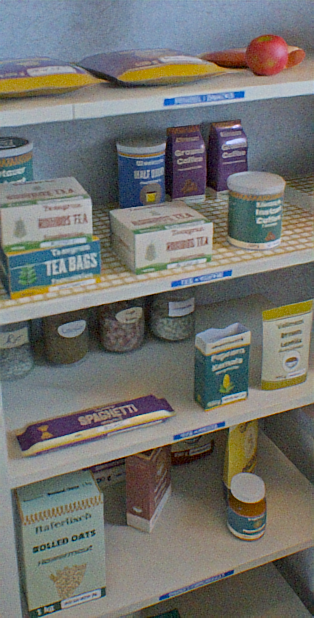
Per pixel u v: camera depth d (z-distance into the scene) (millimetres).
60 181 1098
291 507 1451
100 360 1387
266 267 1128
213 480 1537
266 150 1545
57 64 1018
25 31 1275
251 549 1349
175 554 1344
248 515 1359
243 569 1323
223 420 1192
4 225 986
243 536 1363
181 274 1078
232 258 1131
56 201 999
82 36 1317
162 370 1343
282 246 1173
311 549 1649
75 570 1218
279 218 1156
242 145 1419
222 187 1430
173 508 1460
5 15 1254
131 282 1056
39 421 1160
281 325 1230
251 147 1528
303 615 1592
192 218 1121
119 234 1135
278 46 1079
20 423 1198
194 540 1375
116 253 1164
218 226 1279
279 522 1412
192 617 1597
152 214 1147
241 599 1639
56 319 1356
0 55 1272
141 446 1143
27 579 1187
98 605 1240
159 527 1411
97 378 1325
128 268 1108
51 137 1354
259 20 1443
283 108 1529
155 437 1149
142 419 1162
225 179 1427
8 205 989
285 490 1499
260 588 1666
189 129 1382
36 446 1104
